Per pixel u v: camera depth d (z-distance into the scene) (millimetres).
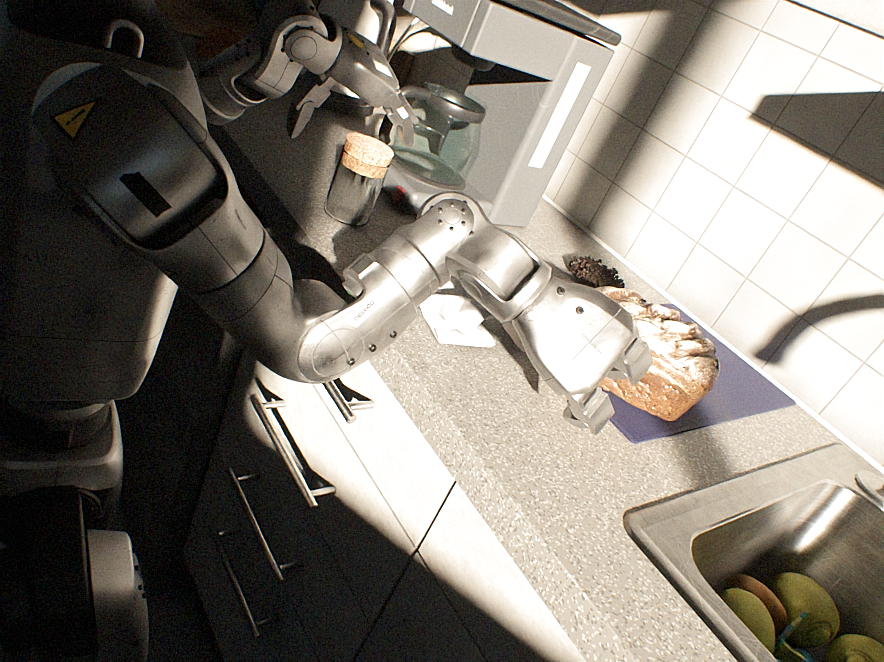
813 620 773
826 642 780
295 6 657
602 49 976
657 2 1131
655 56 1137
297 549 932
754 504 703
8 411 590
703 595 556
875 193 898
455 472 616
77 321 483
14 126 391
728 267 1053
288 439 942
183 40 1242
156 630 1293
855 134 914
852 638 763
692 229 1096
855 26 909
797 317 977
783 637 716
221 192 445
